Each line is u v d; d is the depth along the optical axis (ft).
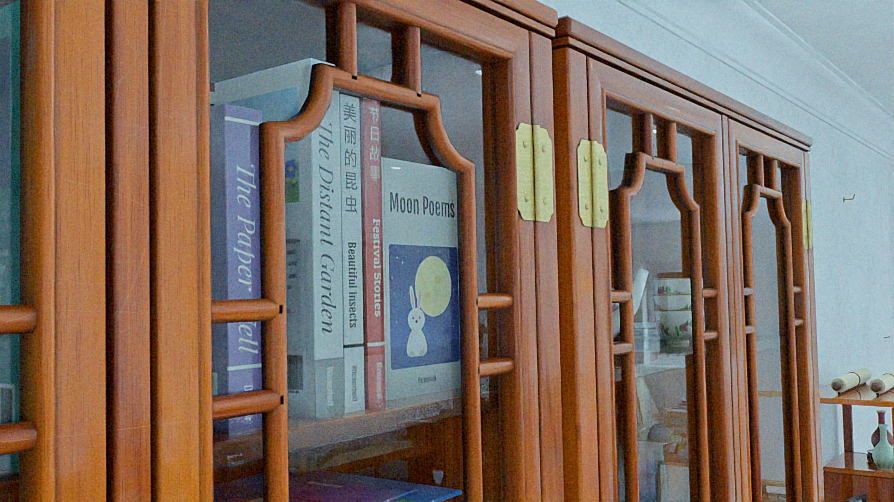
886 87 10.672
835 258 10.833
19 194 1.448
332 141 2.058
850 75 10.017
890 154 13.887
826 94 10.240
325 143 2.039
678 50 6.924
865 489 9.368
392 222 2.340
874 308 12.605
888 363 13.256
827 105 10.500
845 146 11.572
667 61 6.730
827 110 10.562
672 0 6.605
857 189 12.050
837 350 10.697
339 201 2.068
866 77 10.131
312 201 1.998
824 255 10.395
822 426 9.956
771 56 8.489
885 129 12.878
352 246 2.106
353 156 2.124
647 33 6.443
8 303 1.463
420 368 2.408
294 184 2.034
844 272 11.190
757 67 8.367
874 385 8.767
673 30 6.785
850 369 11.210
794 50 8.576
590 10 5.708
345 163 2.100
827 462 10.062
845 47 8.825
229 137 1.819
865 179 12.514
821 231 10.332
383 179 2.319
